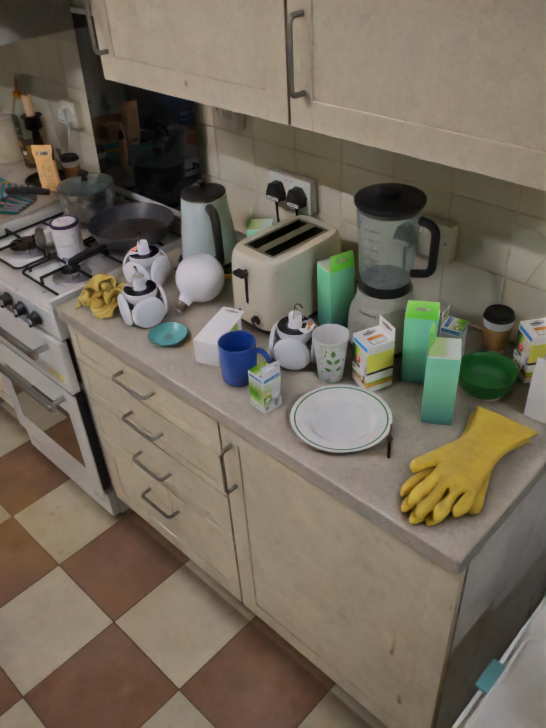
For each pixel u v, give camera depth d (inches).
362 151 61.57
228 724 69.50
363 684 62.20
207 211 66.86
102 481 86.72
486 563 47.28
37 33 80.26
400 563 48.27
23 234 86.31
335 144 63.38
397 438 51.14
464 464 46.56
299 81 46.89
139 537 89.24
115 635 78.14
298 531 56.87
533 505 51.03
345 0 41.51
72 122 92.69
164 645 76.83
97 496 91.22
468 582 45.61
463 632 50.75
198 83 54.23
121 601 81.68
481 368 56.47
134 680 73.74
